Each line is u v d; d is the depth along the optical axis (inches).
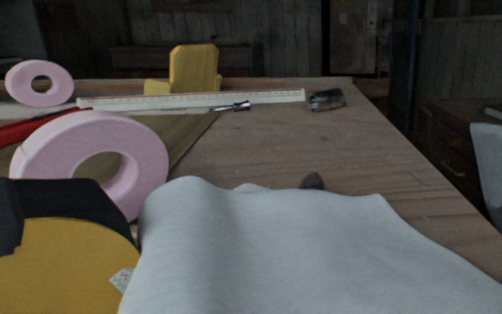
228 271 4.25
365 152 11.88
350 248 5.95
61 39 83.93
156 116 15.94
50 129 6.13
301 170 10.33
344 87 24.71
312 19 126.96
